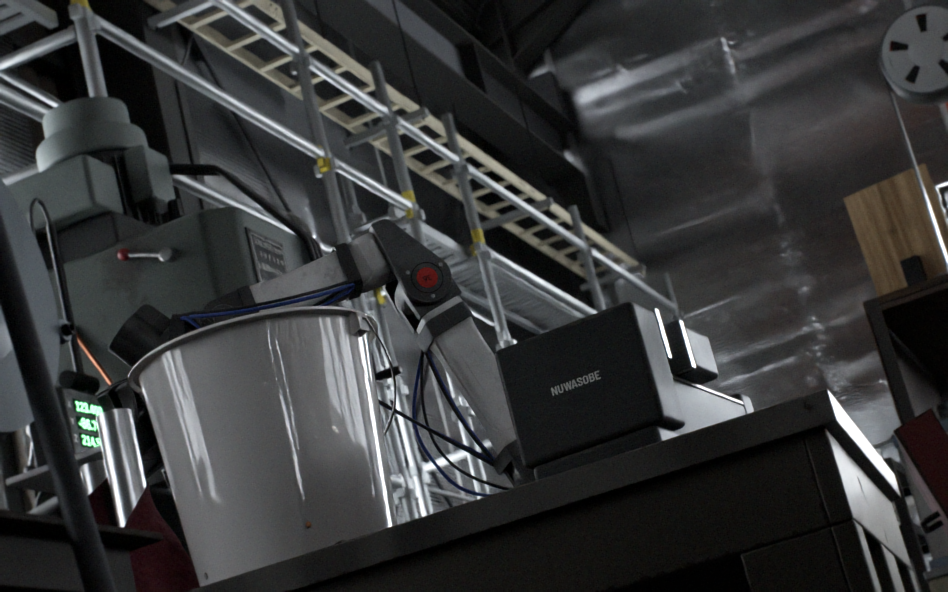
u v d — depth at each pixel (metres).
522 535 1.849
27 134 7.637
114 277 4.887
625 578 1.811
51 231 4.787
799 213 13.089
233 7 6.994
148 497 2.154
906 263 6.660
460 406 7.907
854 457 1.985
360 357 2.099
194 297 4.794
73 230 5.006
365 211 10.990
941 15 6.402
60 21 8.219
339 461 2.023
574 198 13.370
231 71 9.821
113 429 2.165
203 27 8.273
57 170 4.983
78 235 4.998
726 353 13.094
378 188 7.828
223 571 2.005
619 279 13.461
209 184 9.107
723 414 2.151
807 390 12.852
